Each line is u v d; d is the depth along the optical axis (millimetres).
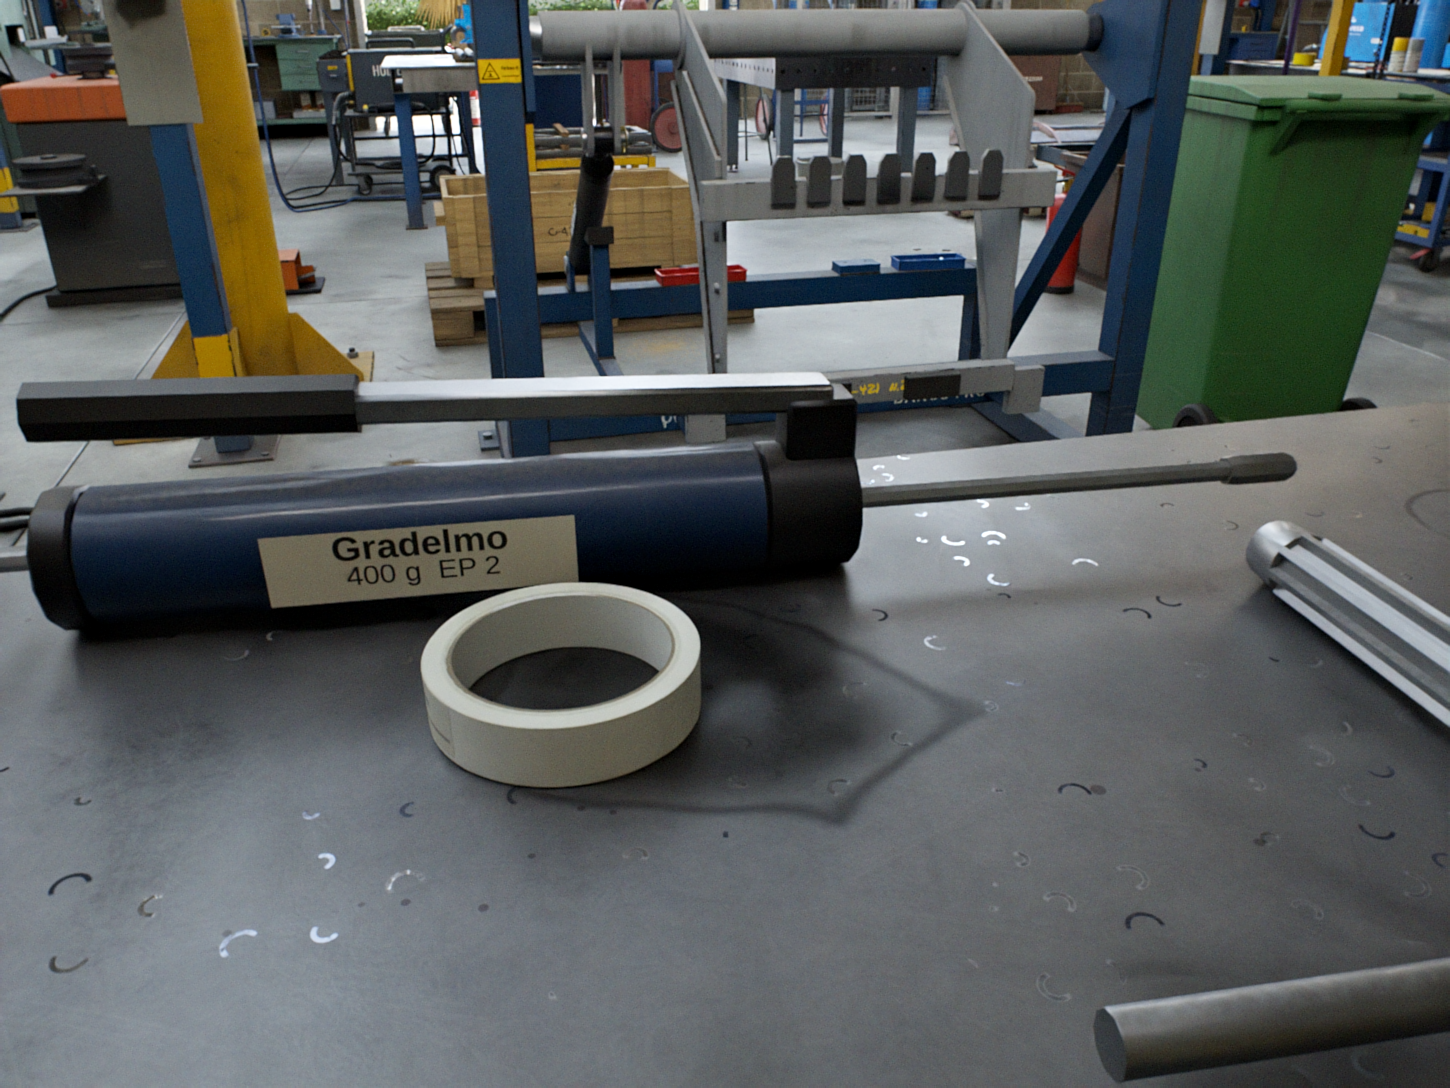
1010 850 325
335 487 433
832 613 452
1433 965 248
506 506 437
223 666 417
